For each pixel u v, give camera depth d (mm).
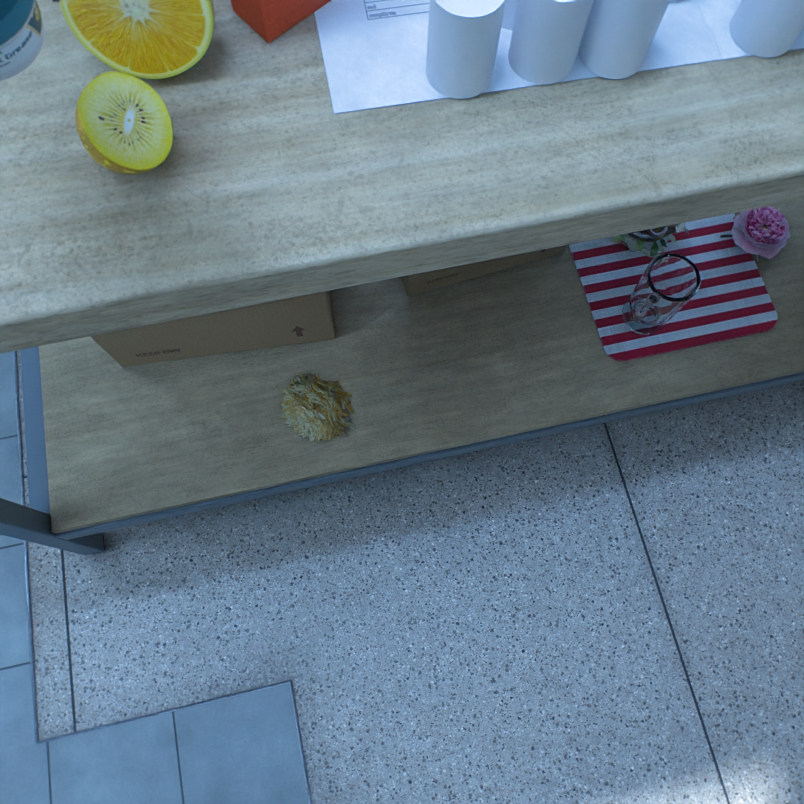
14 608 1130
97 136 352
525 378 1065
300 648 1125
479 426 1039
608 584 1168
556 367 1072
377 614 1144
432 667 1120
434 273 1058
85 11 366
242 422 1032
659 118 409
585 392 1060
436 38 377
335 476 1027
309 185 389
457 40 369
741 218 1121
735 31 424
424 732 1090
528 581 1166
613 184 394
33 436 1034
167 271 370
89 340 1067
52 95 404
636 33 384
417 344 1078
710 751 1091
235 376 1055
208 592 1148
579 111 409
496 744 1087
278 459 1016
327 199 386
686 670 1128
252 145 396
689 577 1174
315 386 1034
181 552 1168
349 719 1094
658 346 1083
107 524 996
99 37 378
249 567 1163
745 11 411
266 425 1032
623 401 1057
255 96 407
